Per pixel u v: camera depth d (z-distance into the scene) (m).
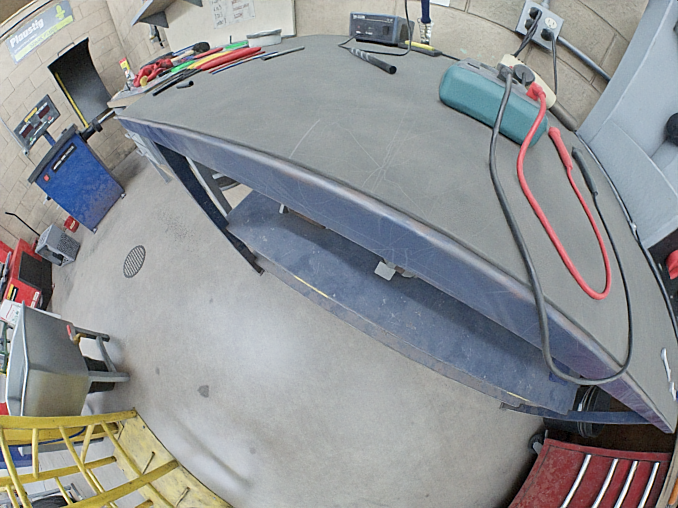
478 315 0.483
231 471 0.496
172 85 0.188
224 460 0.521
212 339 0.792
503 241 0.062
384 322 0.479
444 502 0.407
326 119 0.095
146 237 1.038
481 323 0.472
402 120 0.098
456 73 0.090
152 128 0.127
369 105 0.106
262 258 0.856
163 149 0.294
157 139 0.144
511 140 0.106
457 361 0.428
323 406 0.690
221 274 0.944
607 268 0.055
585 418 0.192
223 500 0.392
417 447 0.590
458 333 0.462
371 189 0.070
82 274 0.862
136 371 0.651
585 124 0.188
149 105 0.155
